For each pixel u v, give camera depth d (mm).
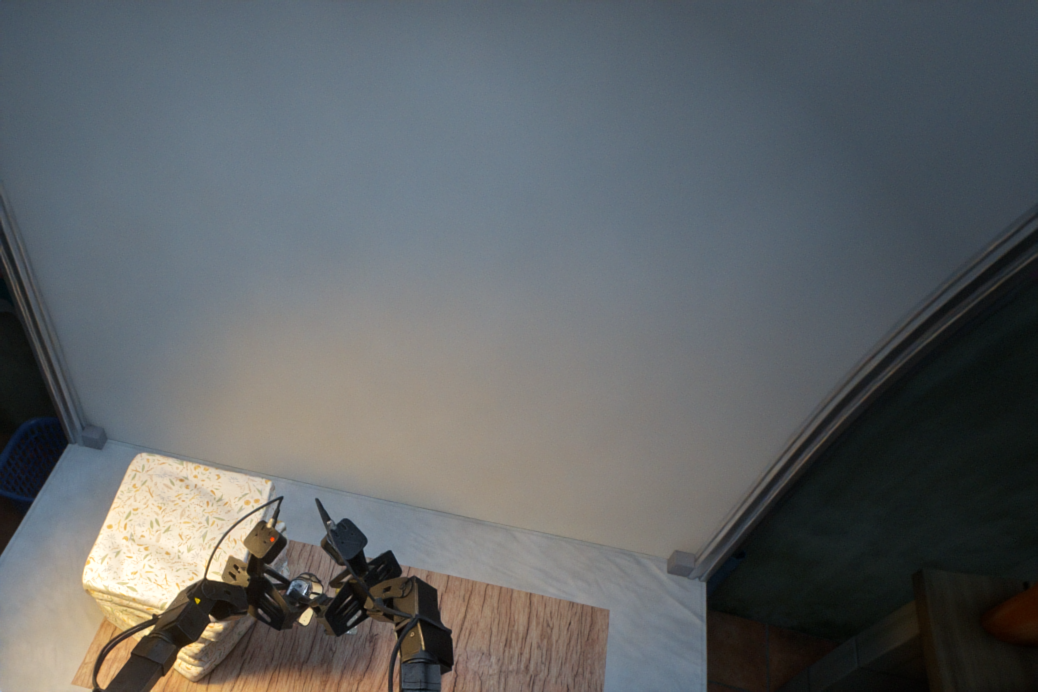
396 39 805
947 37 764
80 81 934
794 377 1014
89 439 1521
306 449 1418
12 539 1421
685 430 1143
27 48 928
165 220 1071
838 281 902
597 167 854
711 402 1086
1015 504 1669
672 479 1238
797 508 1809
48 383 1401
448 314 1082
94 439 1517
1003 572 1819
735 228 874
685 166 834
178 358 1305
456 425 1264
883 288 904
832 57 767
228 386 1331
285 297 1134
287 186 977
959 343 1414
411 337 1135
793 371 1007
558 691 1265
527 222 932
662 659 1301
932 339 908
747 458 1155
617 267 950
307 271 1084
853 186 832
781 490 1143
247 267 1105
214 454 1507
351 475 1447
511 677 1278
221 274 1128
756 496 1169
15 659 1287
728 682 2115
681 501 1275
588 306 1009
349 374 1231
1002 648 1489
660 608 1356
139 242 1116
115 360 1352
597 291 986
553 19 766
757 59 768
